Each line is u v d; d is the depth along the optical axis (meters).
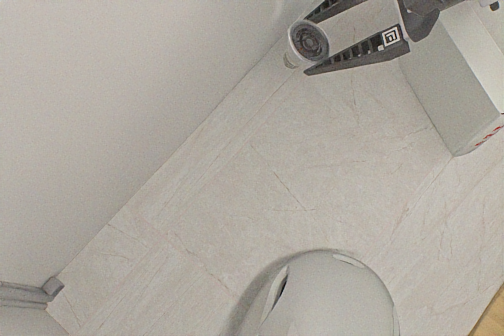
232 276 0.679
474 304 0.665
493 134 0.667
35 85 0.397
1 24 0.331
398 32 0.553
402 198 0.710
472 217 0.701
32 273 0.614
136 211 0.708
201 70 0.630
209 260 0.686
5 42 0.344
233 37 0.645
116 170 0.617
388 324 0.548
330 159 0.729
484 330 0.640
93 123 0.503
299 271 0.573
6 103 0.383
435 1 0.478
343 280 0.554
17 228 0.516
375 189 0.715
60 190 0.537
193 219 0.703
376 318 0.538
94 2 0.390
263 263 0.684
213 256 0.687
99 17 0.406
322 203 0.709
